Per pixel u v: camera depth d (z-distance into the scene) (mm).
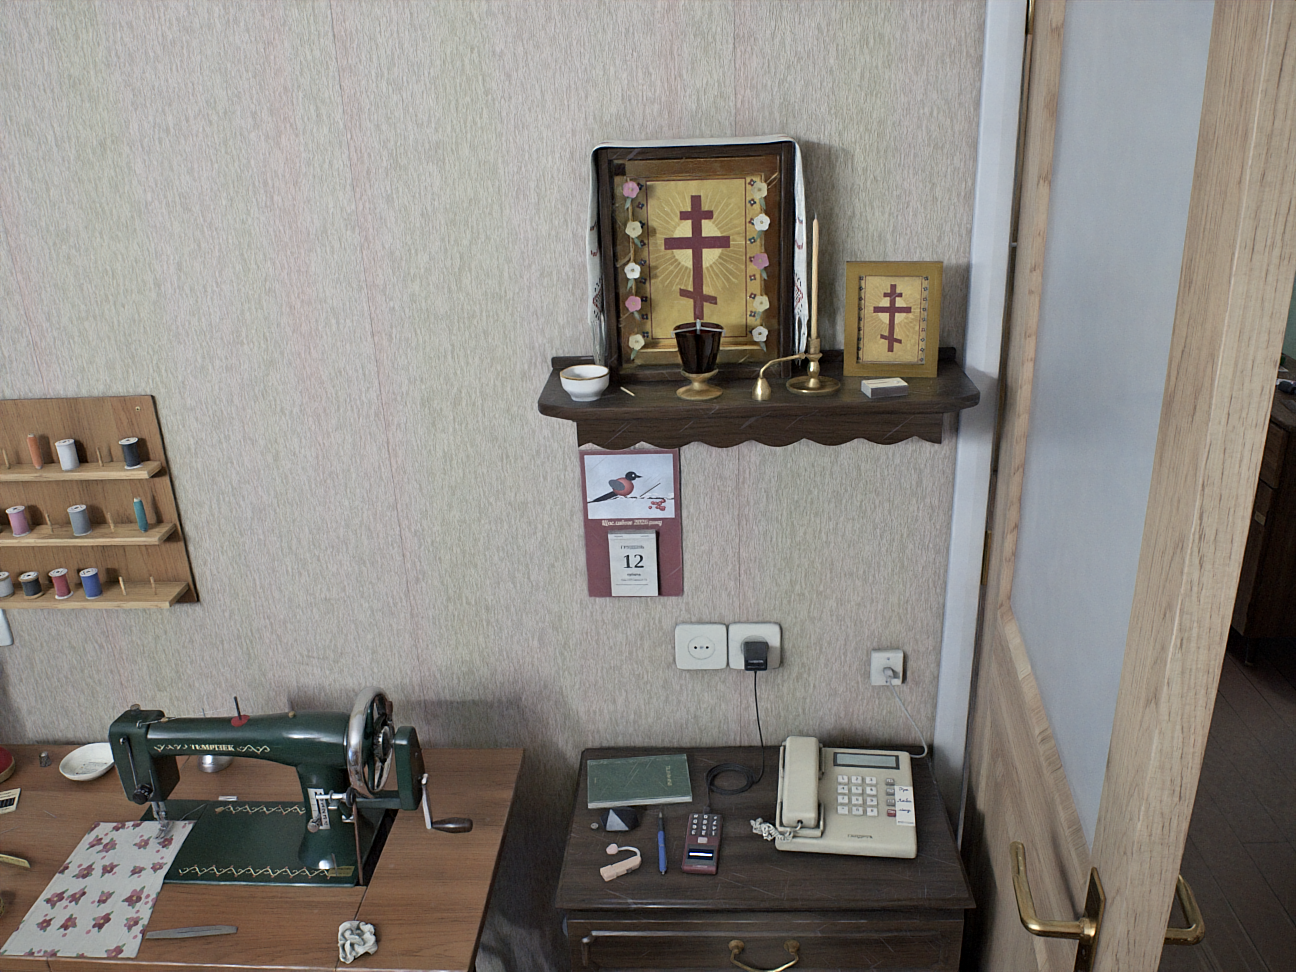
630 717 1774
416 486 1631
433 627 1725
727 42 1372
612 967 1475
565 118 1417
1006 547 1501
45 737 1850
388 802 1463
